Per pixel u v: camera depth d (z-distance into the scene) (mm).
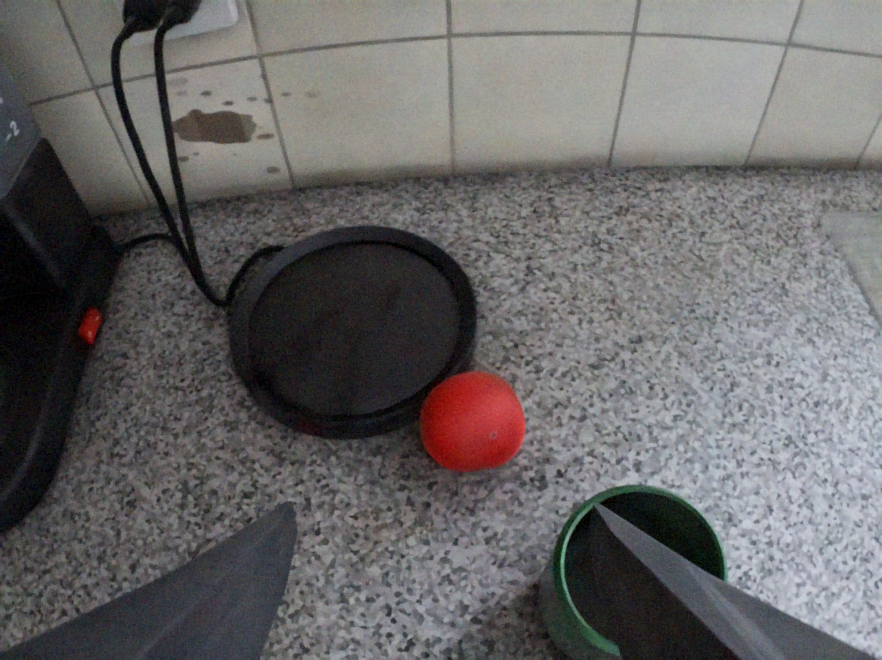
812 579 313
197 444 390
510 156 529
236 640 101
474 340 416
